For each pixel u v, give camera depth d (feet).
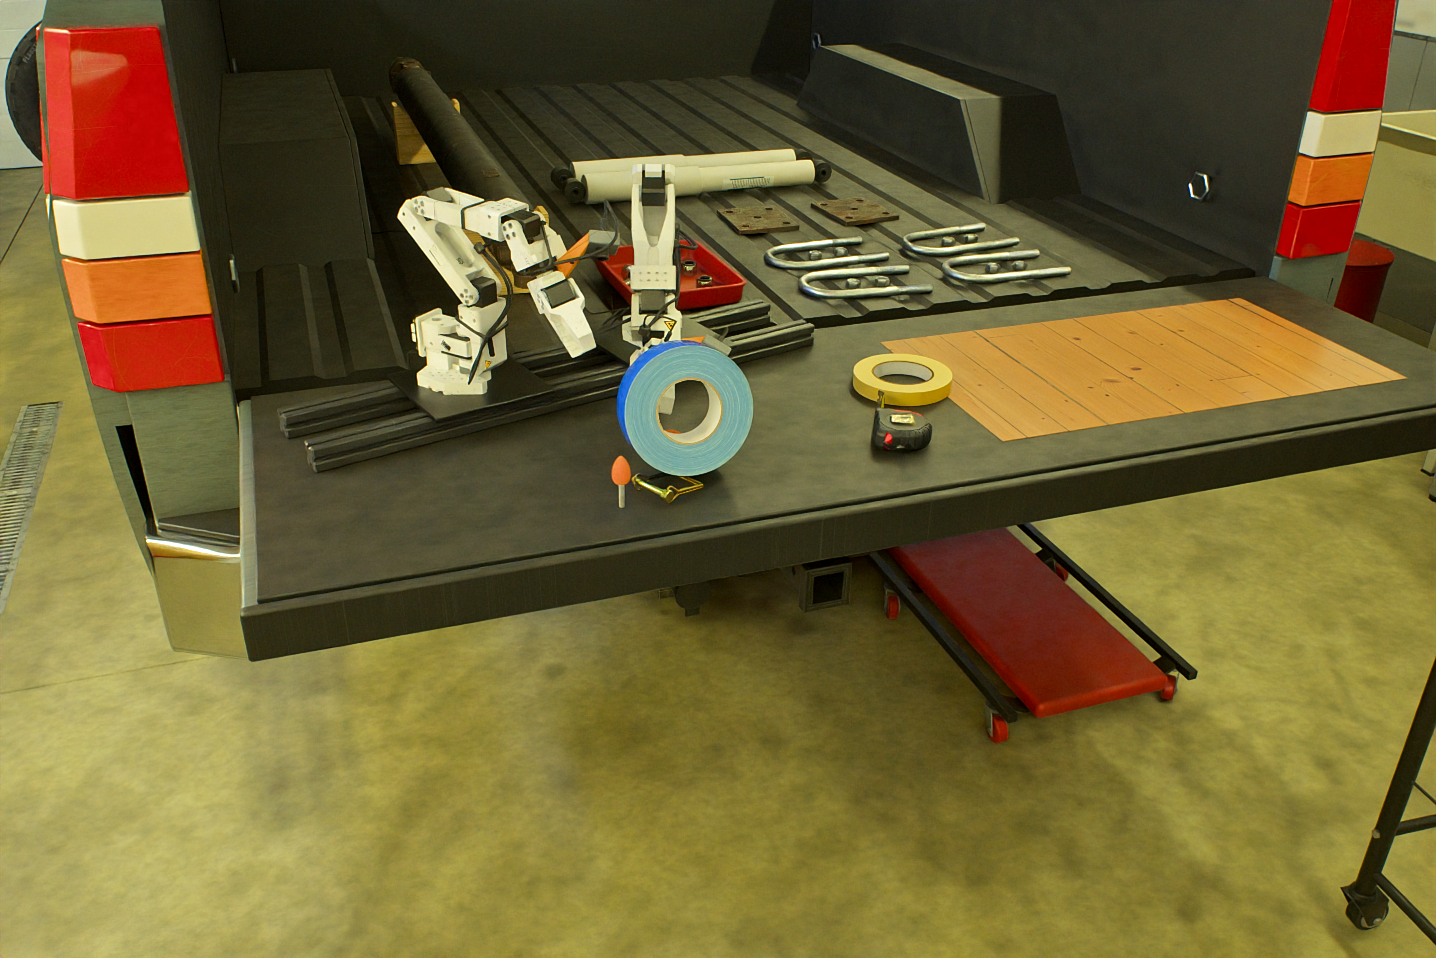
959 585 8.746
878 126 9.375
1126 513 10.350
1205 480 4.877
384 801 7.200
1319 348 5.783
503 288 6.296
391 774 7.406
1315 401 5.246
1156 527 10.146
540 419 4.999
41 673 8.237
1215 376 5.468
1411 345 5.841
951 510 4.505
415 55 10.952
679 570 4.219
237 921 6.393
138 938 6.285
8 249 16.481
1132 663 7.944
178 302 4.844
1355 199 6.642
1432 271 12.701
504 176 6.344
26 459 11.047
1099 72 7.946
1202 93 7.086
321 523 4.238
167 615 5.348
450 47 11.020
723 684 8.225
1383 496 10.666
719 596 9.166
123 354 4.871
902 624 8.868
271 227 6.806
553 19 11.206
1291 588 9.343
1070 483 4.642
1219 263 6.924
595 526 4.241
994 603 8.547
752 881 6.685
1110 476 4.695
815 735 7.771
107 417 5.060
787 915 6.477
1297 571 9.561
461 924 6.398
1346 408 5.186
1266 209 6.749
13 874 6.654
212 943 6.264
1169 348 5.759
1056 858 6.856
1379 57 6.265
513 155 9.009
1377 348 5.801
